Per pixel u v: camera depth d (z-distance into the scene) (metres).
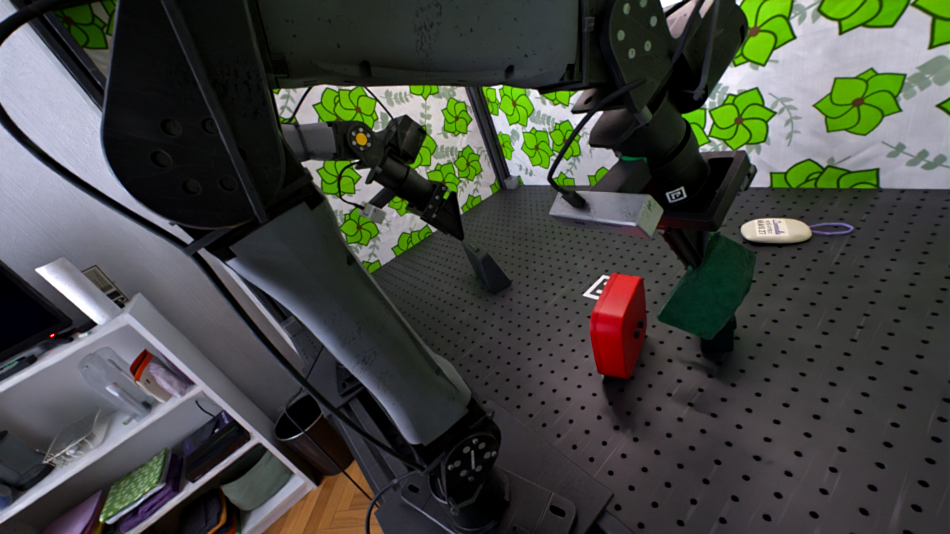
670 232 0.351
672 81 0.279
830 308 0.463
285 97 0.902
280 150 0.161
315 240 0.192
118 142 0.138
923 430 0.329
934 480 0.299
